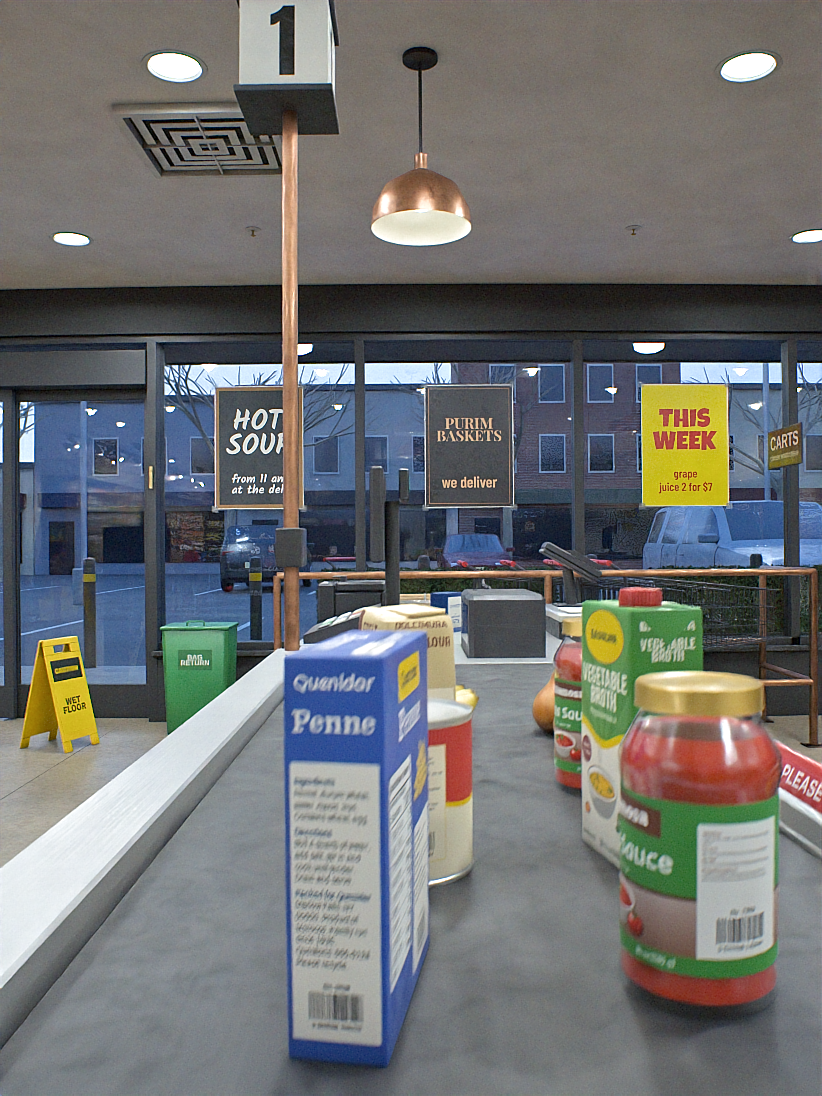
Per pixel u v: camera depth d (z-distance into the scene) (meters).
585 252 5.025
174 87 3.156
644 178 3.993
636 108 3.338
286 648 1.843
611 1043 0.418
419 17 2.746
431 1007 0.454
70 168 3.823
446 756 0.626
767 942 0.446
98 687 5.729
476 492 5.708
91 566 8.139
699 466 5.717
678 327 5.631
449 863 0.627
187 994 0.468
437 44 2.901
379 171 3.914
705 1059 0.402
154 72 3.052
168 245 4.847
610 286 5.629
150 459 5.608
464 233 3.044
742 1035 0.421
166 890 0.614
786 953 0.507
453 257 5.108
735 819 0.437
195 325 5.614
